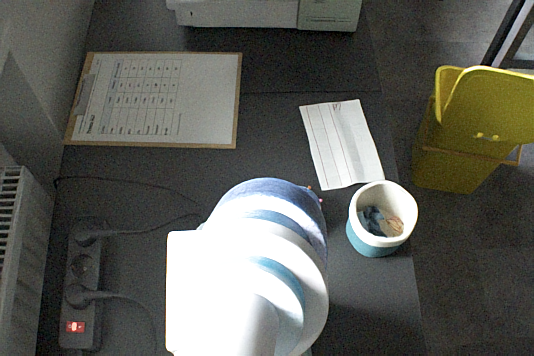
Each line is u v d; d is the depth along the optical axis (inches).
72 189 33.84
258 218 13.79
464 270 61.06
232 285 11.35
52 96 37.28
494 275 60.67
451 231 63.59
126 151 35.26
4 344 29.33
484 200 65.68
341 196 33.58
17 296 32.27
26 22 32.15
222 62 38.82
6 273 30.69
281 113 36.75
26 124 37.19
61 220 32.74
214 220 14.85
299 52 39.56
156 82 37.92
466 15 82.51
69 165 34.73
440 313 58.53
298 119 36.50
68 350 27.78
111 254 31.64
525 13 54.69
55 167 43.17
